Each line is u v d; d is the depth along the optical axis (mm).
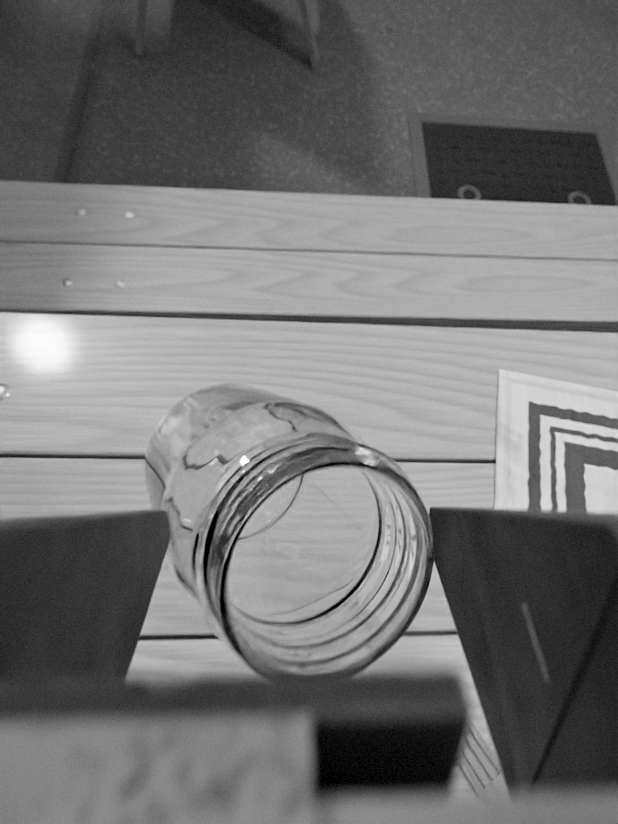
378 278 837
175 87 1630
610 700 65
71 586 87
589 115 1746
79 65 1632
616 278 879
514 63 1819
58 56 1639
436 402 426
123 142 1524
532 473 408
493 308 834
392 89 1713
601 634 67
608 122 1741
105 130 1536
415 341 447
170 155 1520
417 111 1682
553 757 79
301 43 1763
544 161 1641
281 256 838
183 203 862
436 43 1825
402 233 877
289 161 1551
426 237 878
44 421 392
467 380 437
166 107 1593
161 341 426
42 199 841
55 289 779
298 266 833
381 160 1584
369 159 1582
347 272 836
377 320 821
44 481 375
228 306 793
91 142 1513
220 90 1642
